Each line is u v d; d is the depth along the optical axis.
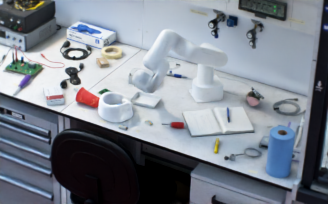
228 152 4.131
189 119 4.345
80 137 4.001
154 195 4.404
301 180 3.917
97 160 4.026
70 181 4.187
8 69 4.724
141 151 5.240
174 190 4.465
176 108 4.450
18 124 4.610
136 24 4.929
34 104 4.456
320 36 3.566
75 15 5.114
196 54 4.211
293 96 4.584
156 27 4.871
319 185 3.891
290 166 3.968
